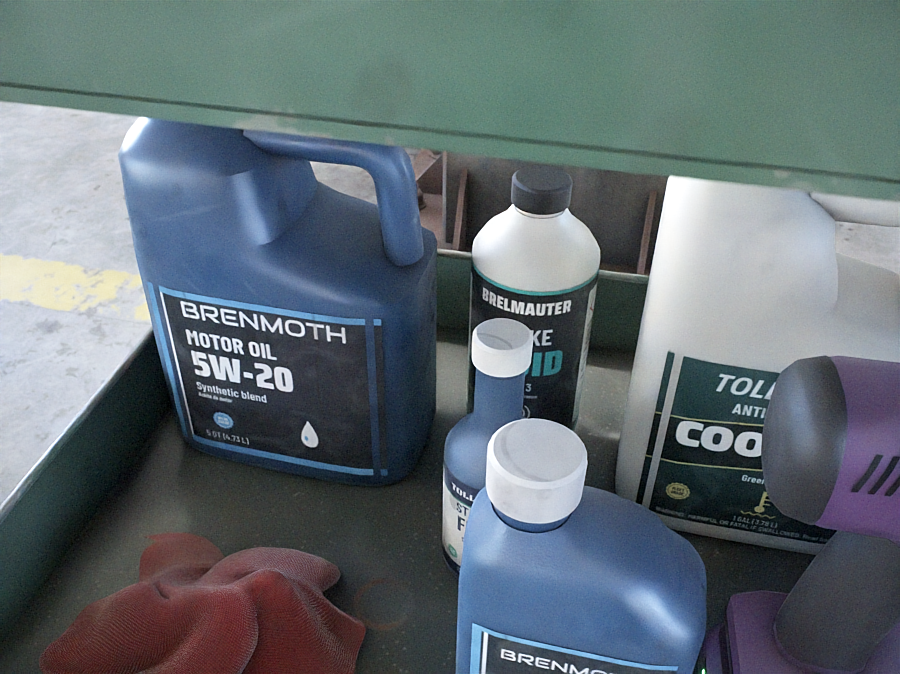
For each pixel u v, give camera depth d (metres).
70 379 0.986
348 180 1.375
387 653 0.534
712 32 0.160
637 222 1.116
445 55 0.173
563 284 0.571
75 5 0.185
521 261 0.568
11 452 0.895
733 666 0.457
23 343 1.037
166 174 0.516
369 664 0.528
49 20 0.189
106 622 0.514
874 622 0.404
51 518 0.568
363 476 0.625
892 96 0.159
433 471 0.655
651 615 0.348
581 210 1.124
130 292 1.123
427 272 0.575
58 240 1.223
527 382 0.618
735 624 0.463
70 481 0.583
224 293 0.551
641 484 0.590
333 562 0.588
